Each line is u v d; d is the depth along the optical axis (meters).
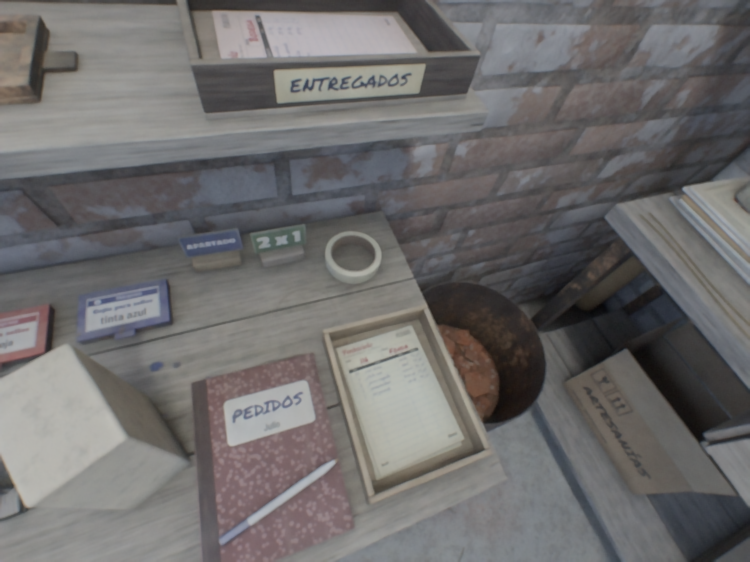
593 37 0.552
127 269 0.561
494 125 0.634
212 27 0.325
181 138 0.253
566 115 0.678
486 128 0.636
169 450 0.378
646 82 0.680
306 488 0.425
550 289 1.586
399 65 0.283
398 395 0.511
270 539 0.395
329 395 0.506
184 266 0.579
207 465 0.422
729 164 1.133
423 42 0.367
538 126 0.679
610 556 1.137
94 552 0.382
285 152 0.534
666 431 0.923
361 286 0.611
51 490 0.264
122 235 0.550
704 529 1.073
